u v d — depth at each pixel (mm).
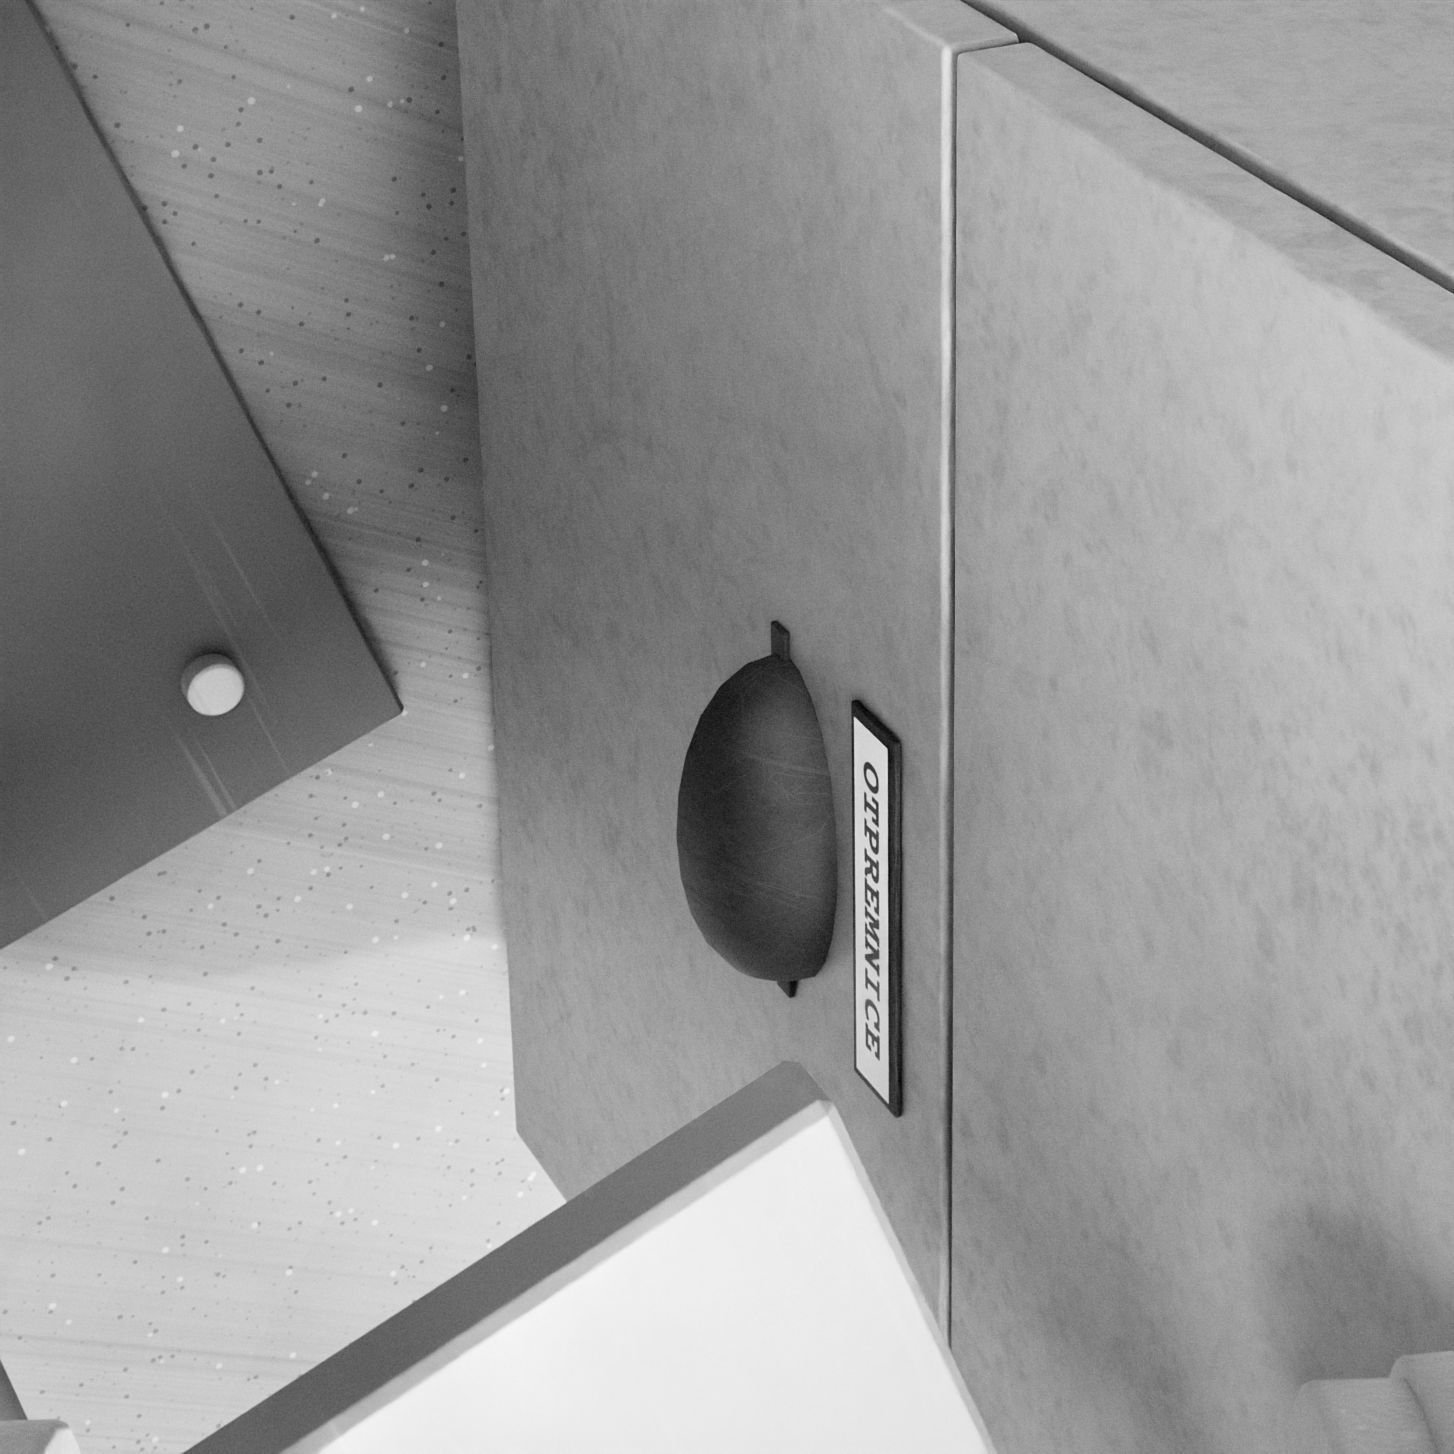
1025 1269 870
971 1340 907
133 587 1154
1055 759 804
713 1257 423
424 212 1173
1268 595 708
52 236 1099
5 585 1132
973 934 860
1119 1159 814
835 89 839
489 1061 1308
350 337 1176
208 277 1144
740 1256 425
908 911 892
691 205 928
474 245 1081
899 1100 917
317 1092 1276
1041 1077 842
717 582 961
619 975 1091
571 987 1133
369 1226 1308
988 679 827
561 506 1058
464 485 1217
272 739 1199
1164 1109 790
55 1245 1245
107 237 1107
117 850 1185
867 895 906
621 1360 422
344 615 1195
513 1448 419
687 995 1042
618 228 976
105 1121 1237
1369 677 681
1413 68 775
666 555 991
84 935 1207
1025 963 838
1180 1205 792
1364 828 693
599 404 1014
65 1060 1221
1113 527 759
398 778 1246
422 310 1186
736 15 880
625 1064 1101
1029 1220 863
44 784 1163
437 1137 1308
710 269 925
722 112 899
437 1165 1313
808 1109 424
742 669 926
